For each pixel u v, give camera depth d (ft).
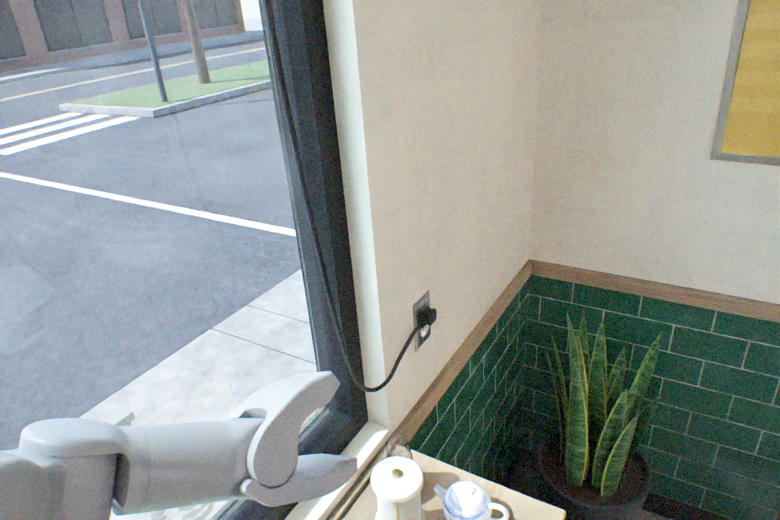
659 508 6.334
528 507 3.173
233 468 1.441
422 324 3.642
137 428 1.366
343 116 2.800
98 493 1.232
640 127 4.781
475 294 4.672
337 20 2.588
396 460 2.954
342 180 2.975
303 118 2.734
